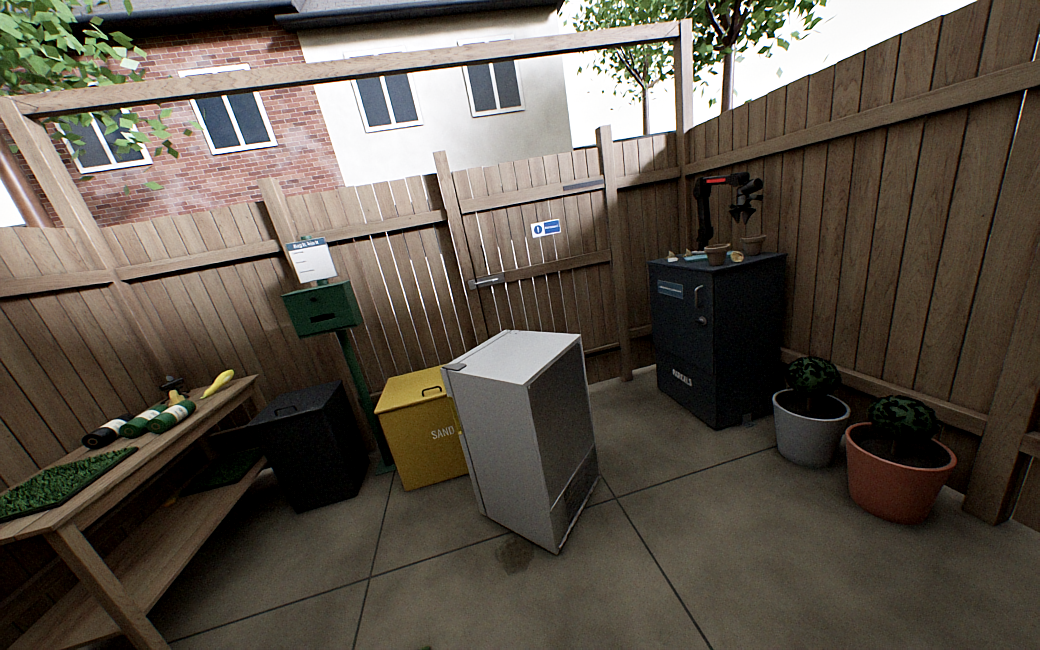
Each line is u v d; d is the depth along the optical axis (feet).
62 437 4.761
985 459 3.832
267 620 4.415
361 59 5.731
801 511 4.496
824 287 5.222
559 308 7.732
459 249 6.866
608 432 6.794
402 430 5.869
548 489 4.241
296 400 6.168
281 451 5.786
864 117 4.162
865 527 4.154
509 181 6.772
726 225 6.774
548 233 7.211
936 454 3.981
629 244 7.860
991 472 3.809
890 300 4.451
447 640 3.818
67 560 3.284
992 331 3.642
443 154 6.340
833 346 5.298
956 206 3.684
